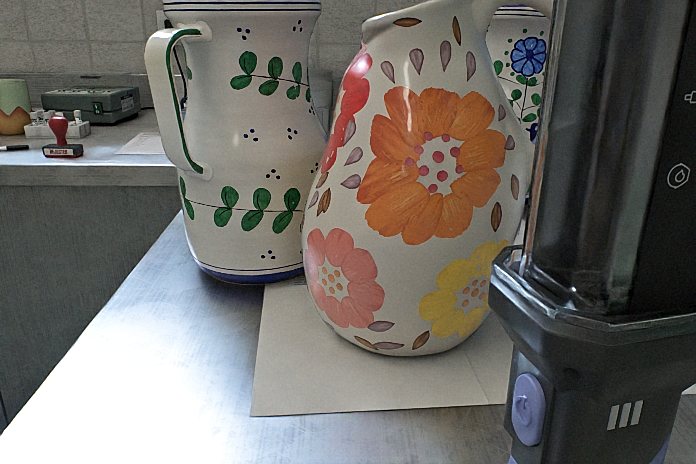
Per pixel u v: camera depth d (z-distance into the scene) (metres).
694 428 0.360
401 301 0.385
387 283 0.380
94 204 1.023
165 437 0.347
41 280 1.073
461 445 0.344
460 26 0.370
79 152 1.017
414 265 0.371
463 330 0.412
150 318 0.482
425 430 0.356
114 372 0.409
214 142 0.487
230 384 0.398
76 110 1.188
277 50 0.478
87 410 0.370
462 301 0.394
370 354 0.433
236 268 0.522
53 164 0.969
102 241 1.049
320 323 0.476
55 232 1.040
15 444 0.340
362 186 0.374
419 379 0.404
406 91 0.359
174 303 0.508
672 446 0.345
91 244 1.050
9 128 1.176
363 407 0.375
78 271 1.069
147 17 1.486
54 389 0.390
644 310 0.131
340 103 0.401
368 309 0.394
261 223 0.504
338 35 1.516
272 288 0.536
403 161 0.360
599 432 0.141
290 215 0.512
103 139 1.161
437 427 0.358
